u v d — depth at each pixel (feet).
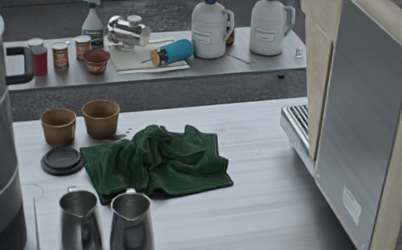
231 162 5.016
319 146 4.390
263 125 5.483
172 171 4.788
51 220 4.355
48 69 10.332
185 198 4.623
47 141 5.094
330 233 4.376
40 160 4.920
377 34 3.469
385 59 3.412
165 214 4.467
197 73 10.440
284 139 5.318
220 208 4.548
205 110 5.644
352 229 3.972
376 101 3.547
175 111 5.608
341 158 4.042
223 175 4.848
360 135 3.766
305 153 4.727
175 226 4.368
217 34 10.667
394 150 3.425
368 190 3.726
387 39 3.372
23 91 9.807
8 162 3.163
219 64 10.738
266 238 4.308
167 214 4.468
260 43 10.972
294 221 4.465
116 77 10.209
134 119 5.470
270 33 10.849
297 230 4.388
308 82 4.471
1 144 3.064
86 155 4.945
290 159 5.084
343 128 3.978
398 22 3.308
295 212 4.547
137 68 10.481
